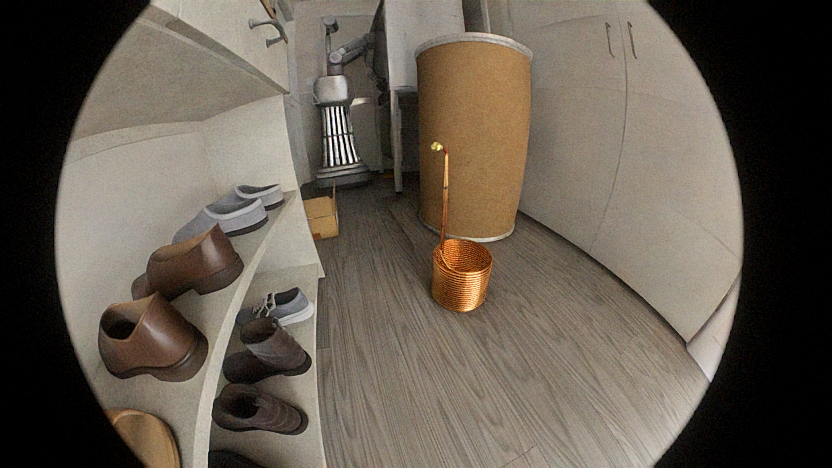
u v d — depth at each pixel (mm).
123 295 112
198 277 161
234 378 274
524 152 726
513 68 501
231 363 290
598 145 543
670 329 237
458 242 655
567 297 541
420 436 274
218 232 176
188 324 100
